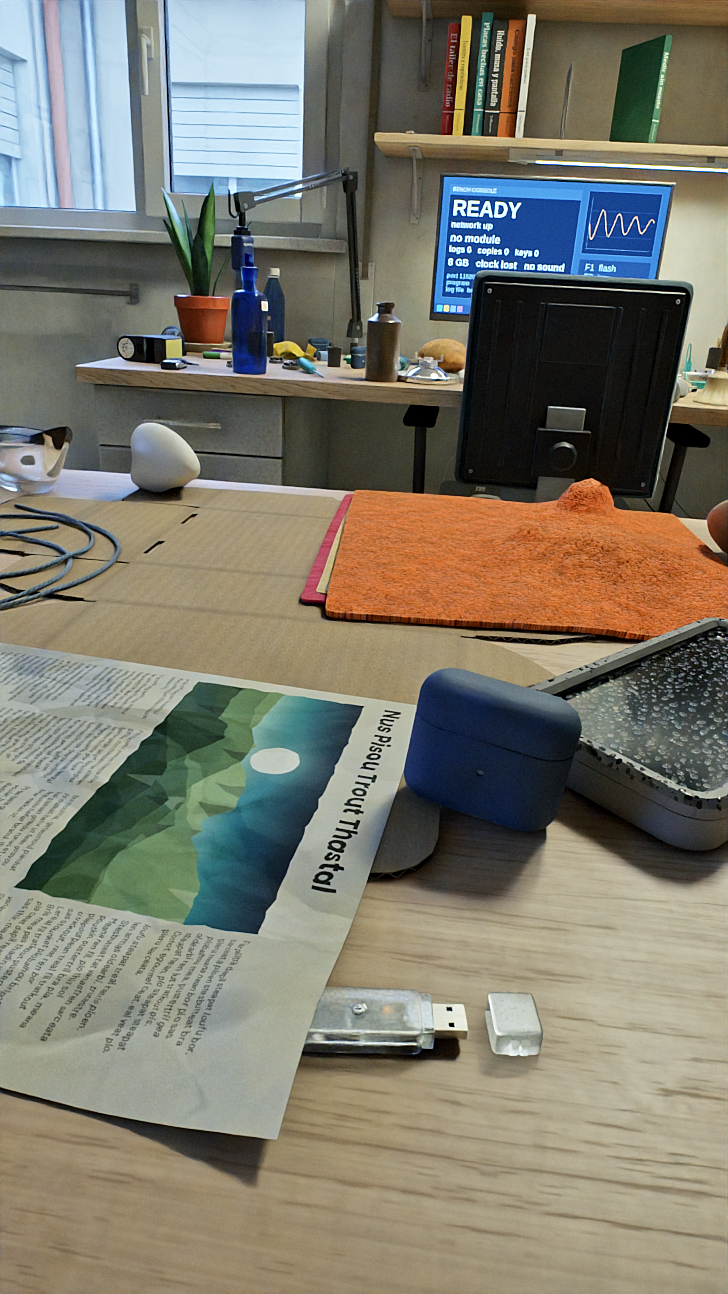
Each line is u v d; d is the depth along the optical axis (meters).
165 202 2.088
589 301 1.460
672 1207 0.168
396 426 2.371
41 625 0.420
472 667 0.400
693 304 2.143
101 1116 0.181
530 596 0.472
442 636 0.434
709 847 0.275
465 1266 0.156
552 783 0.270
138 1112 0.180
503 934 0.239
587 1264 0.157
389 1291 0.152
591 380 1.514
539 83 1.989
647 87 1.817
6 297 2.363
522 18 1.926
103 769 0.301
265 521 0.622
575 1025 0.210
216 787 0.294
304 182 1.942
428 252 2.175
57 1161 0.171
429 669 0.395
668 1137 0.183
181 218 2.230
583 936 0.239
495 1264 0.157
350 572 0.495
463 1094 0.190
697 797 0.269
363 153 2.100
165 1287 0.150
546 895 0.255
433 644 0.423
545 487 1.591
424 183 2.110
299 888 0.248
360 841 0.270
